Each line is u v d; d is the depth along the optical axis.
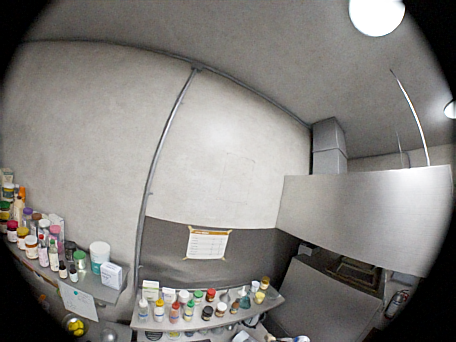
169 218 0.698
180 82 0.845
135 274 0.494
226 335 0.409
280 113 1.246
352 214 0.458
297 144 1.295
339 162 0.948
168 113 0.785
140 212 0.631
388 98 0.457
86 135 0.527
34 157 0.281
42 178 0.314
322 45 0.465
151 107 0.740
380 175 0.359
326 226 0.587
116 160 0.612
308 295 0.490
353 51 0.376
